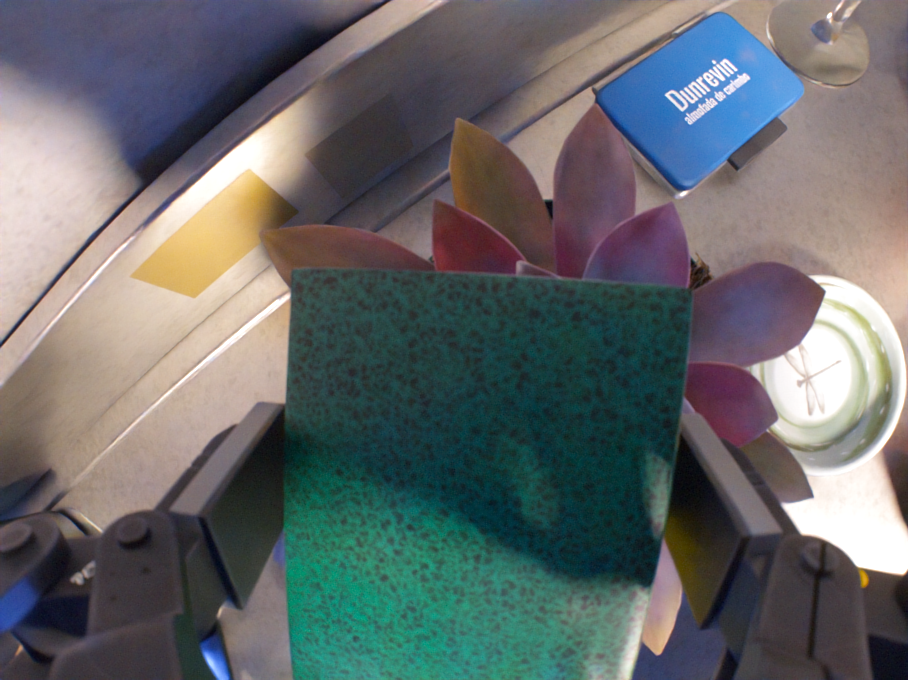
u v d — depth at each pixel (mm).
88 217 174
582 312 72
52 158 138
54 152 137
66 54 114
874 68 226
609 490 71
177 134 174
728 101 216
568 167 128
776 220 224
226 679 54
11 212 142
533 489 74
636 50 240
